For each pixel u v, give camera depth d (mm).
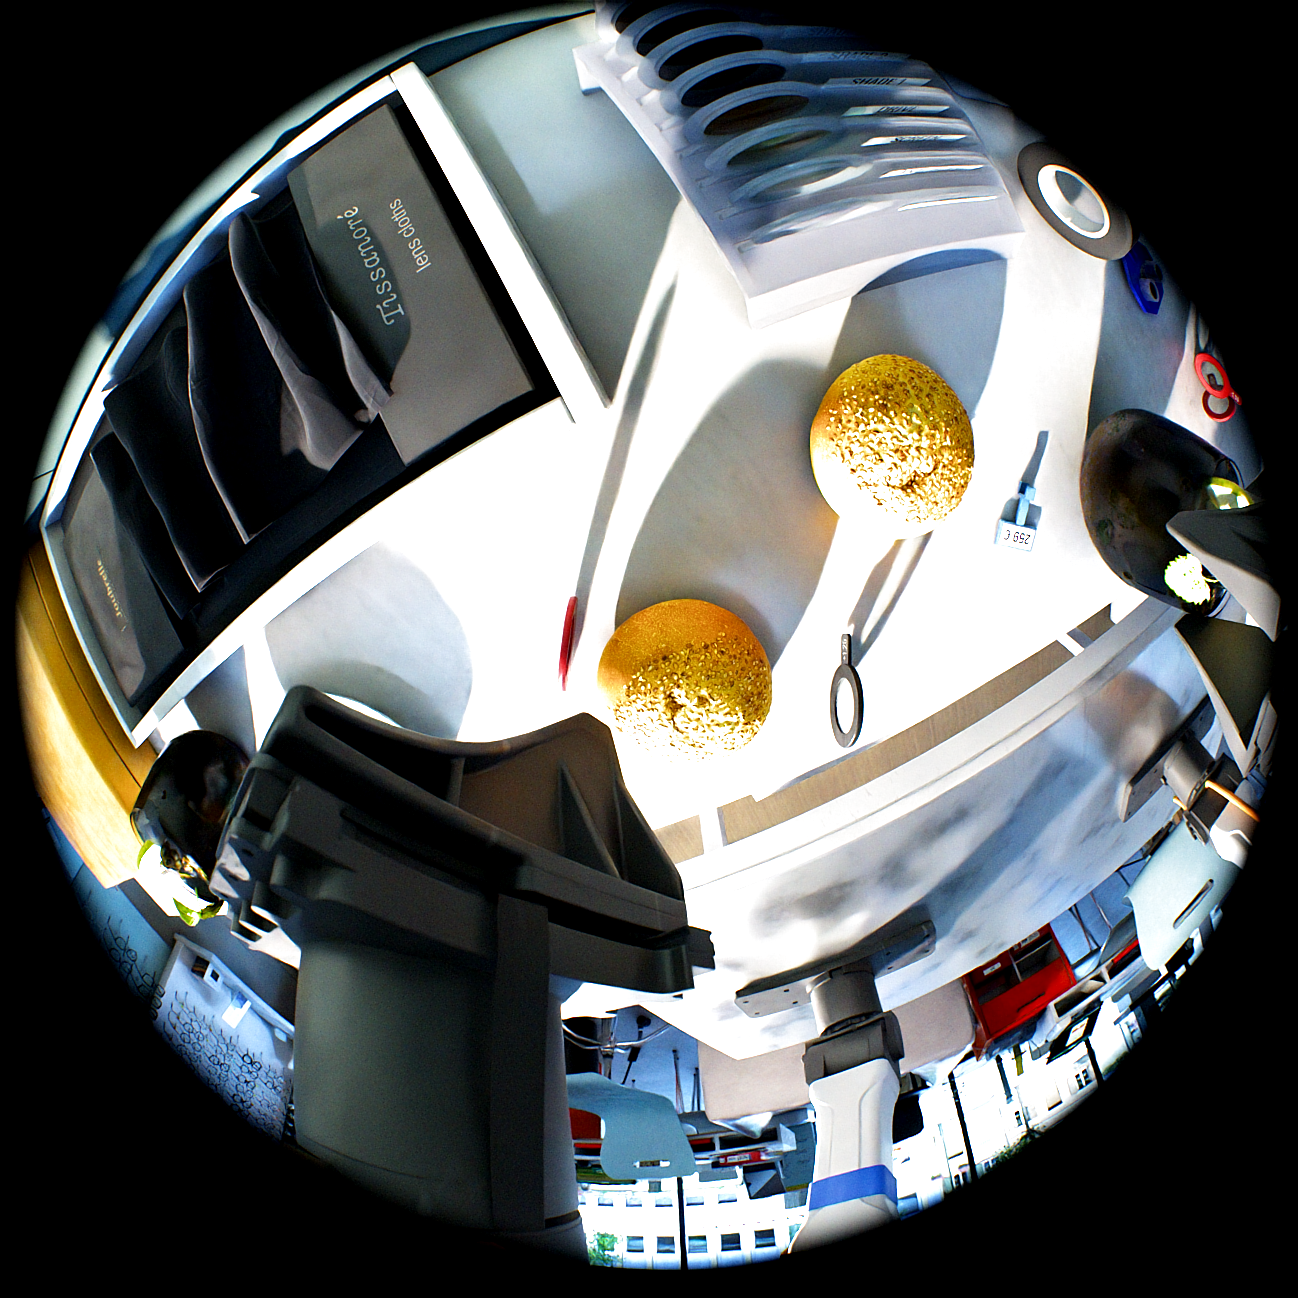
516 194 154
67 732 187
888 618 239
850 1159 174
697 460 208
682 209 161
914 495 179
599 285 176
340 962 65
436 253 144
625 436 203
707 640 212
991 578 231
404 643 239
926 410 165
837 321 182
